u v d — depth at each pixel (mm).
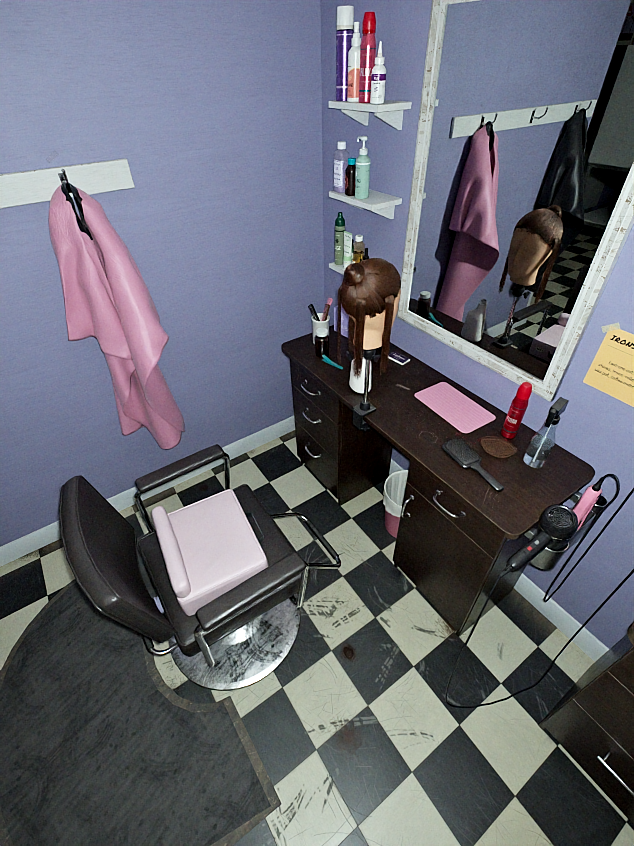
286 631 1756
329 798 1374
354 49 1336
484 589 1492
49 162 1352
